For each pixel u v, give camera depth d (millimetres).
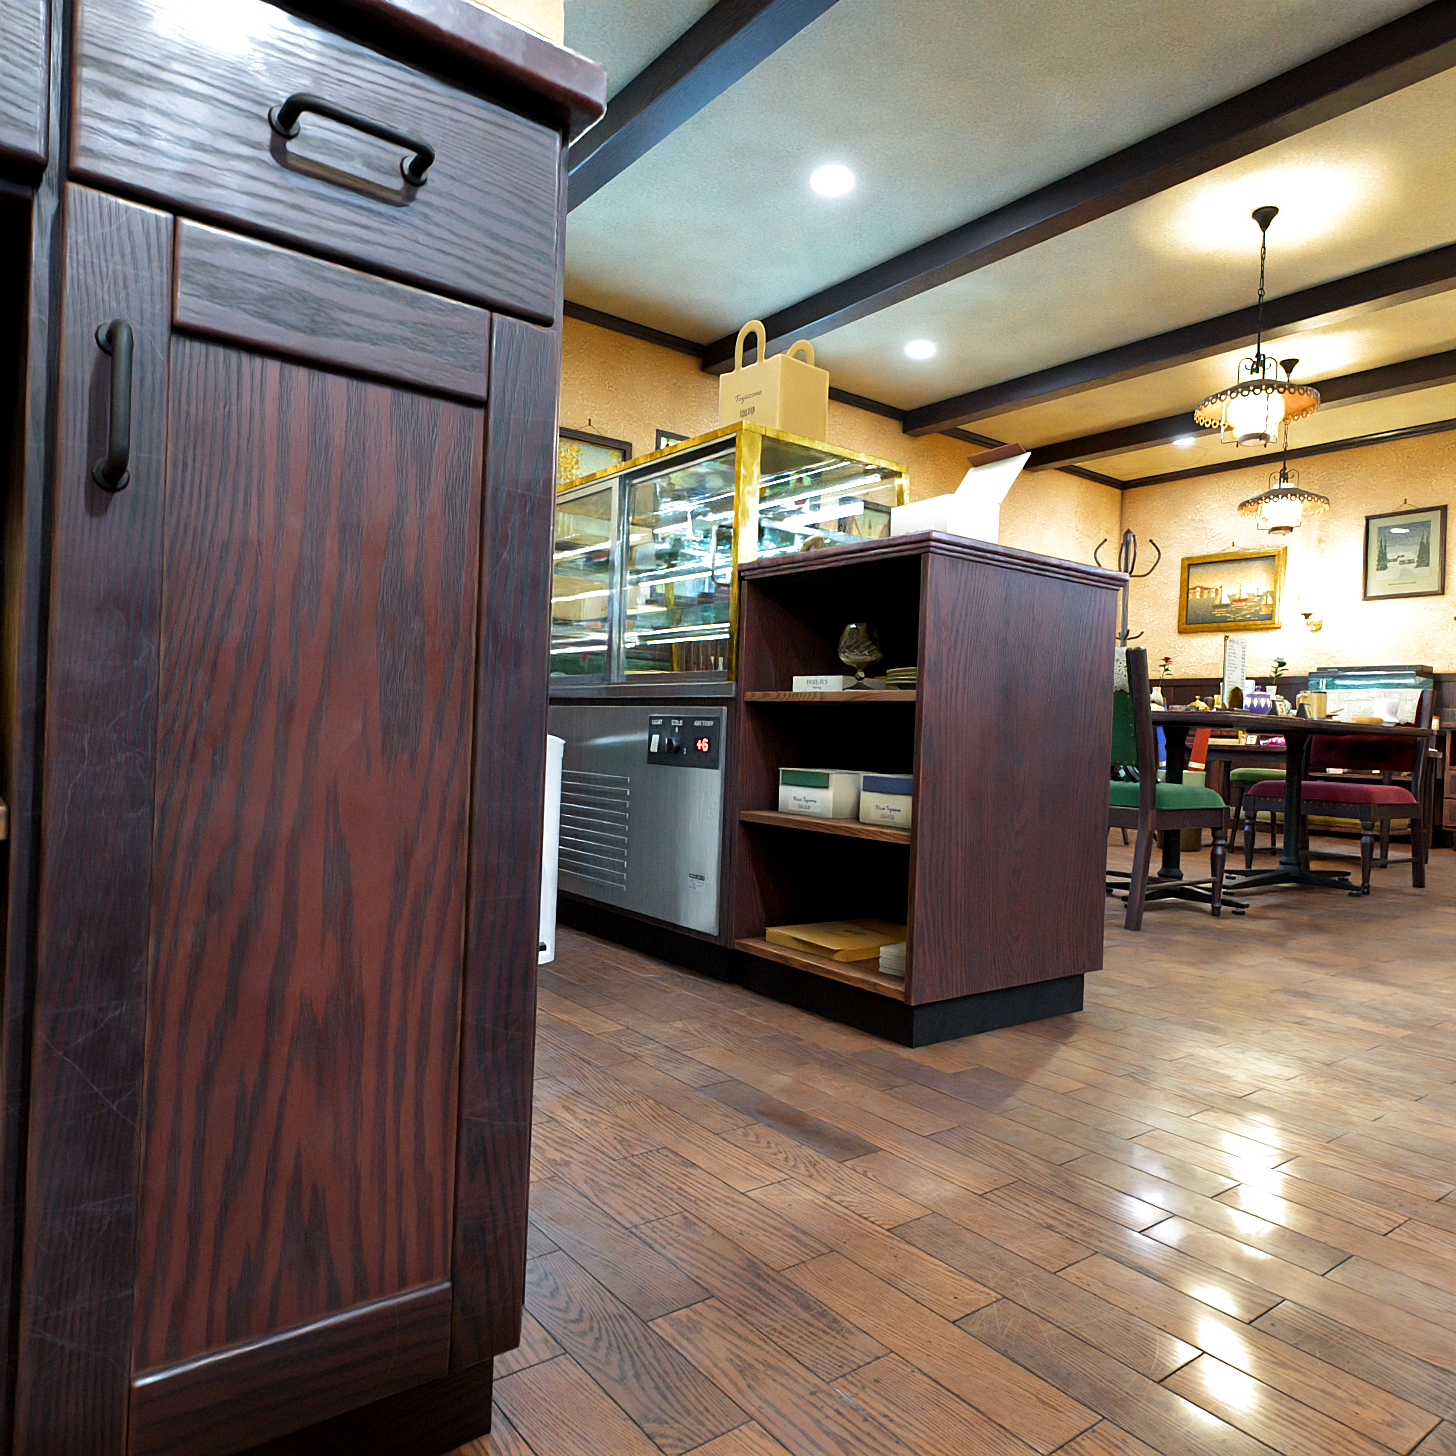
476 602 668
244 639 584
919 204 4030
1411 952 2760
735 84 3335
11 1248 537
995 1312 933
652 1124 1341
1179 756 3440
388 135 589
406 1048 648
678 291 4904
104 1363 547
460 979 669
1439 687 6362
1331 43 3052
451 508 656
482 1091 673
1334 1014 2061
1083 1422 787
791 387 2264
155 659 551
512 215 671
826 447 2205
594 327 5196
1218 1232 1107
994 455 1938
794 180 3891
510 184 670
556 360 691
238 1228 591
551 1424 761
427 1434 720
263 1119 598
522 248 676
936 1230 1083
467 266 654
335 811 617
